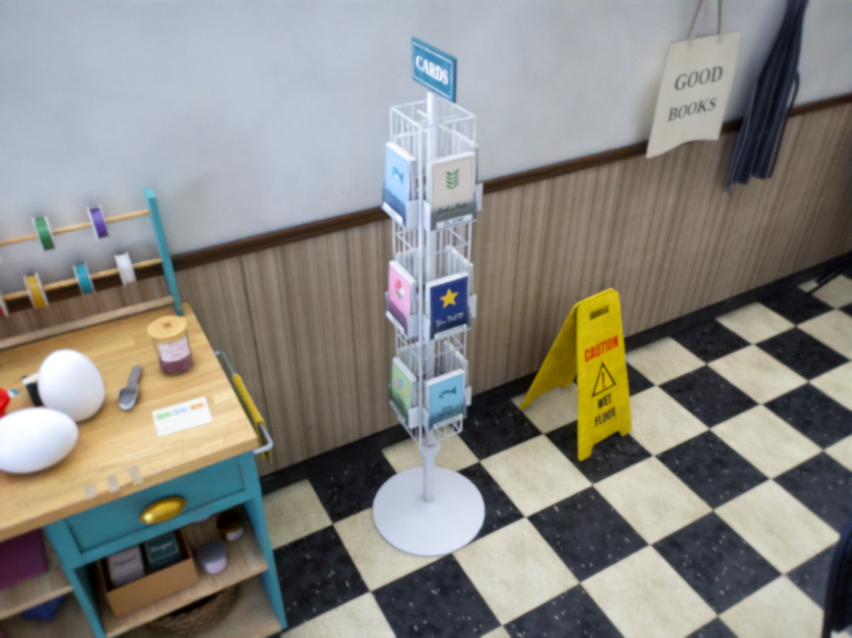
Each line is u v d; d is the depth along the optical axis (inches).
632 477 106.81
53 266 71.21
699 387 123.33
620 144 101.83
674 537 98.24
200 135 71.62
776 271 142.18
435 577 92.74
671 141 102.15
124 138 68.19
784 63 106.91
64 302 73.55
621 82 95.76
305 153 78.33
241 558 76.28
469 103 85.51
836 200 139.29
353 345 96.48
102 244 72.49
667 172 109.91
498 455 110.02
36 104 63.05
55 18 60.41
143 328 75.85
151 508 62.16
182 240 76.54
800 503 103.27
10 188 65.56
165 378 69.45
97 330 75.47
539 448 111.31
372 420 106.22
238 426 64.33
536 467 108.16
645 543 97.39
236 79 70.49
